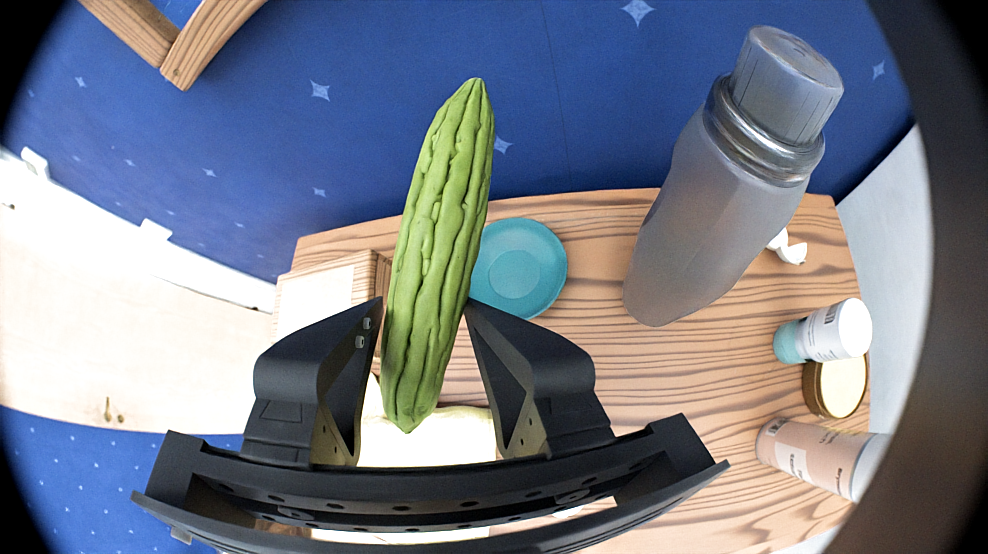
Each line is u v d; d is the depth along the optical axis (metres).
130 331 0.589
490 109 0.130
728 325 0.238
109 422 0.383
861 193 0.189
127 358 0.557
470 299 0.138
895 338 0.139
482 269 0.313
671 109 0.210
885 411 0.134
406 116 0.239
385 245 0.371
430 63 0.184
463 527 0.067
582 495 0.069
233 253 0.549
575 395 0.078
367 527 0.057
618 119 0.235
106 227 0.452
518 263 0.309
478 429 0.254
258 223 0.418
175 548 0.464
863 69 0.073
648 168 0.298
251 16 0.101
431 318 0.116
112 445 0.388
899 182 0.113
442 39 0.164
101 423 0.336
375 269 0.281
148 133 0.150
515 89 0.212
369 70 0.183
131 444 0.508
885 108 0.085
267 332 1.433
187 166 0.233
